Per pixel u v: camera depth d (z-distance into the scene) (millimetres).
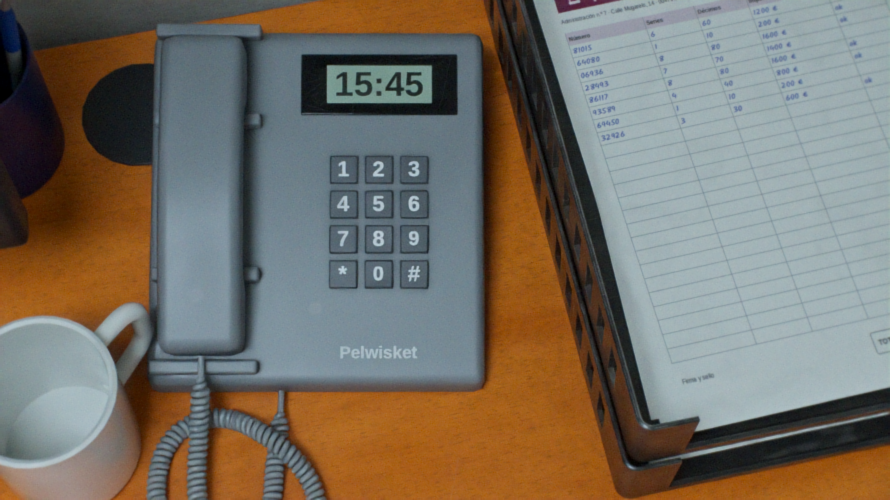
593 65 957
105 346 877
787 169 929
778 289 898
